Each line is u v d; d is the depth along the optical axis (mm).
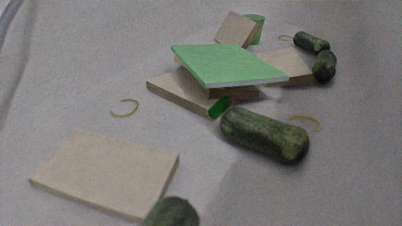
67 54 472
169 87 529
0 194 274
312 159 387
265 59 698
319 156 392
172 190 324
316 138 434
